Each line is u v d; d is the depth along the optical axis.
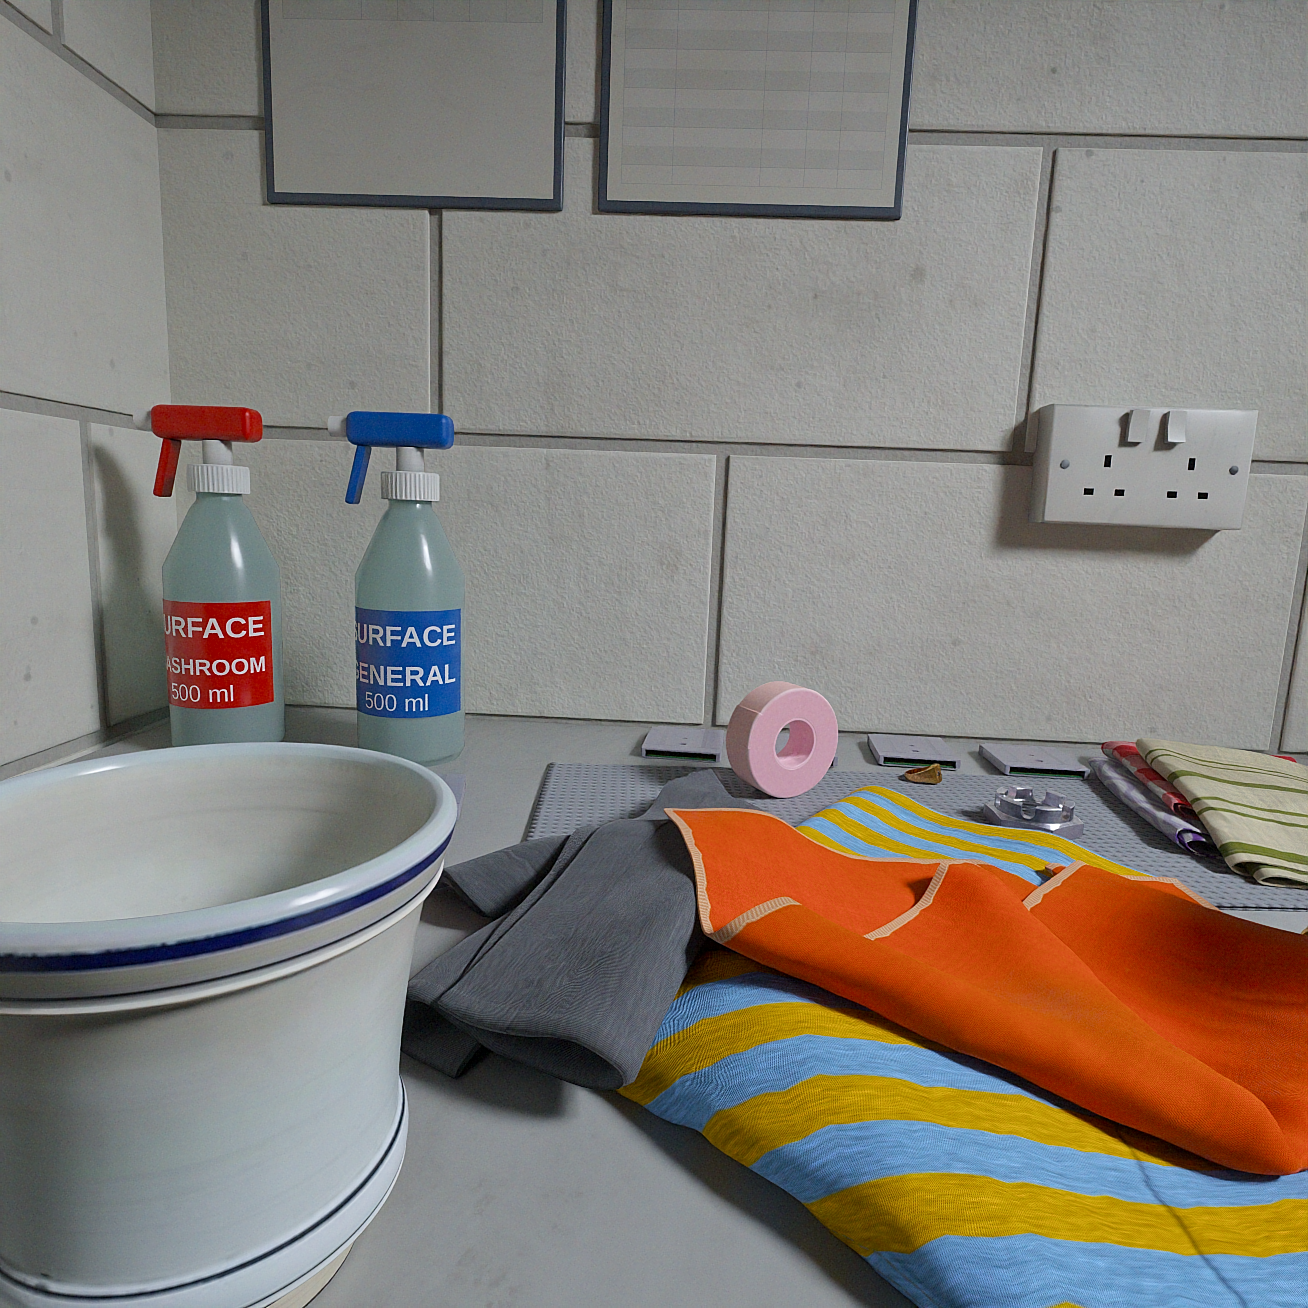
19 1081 0.139
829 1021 0.238
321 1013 0.157
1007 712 0.668
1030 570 0.650
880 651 0.665
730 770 0.568
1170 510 0.615
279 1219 0.161
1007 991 0.269
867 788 0.480
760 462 0.646
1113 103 0.597
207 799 0.221
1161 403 0.627
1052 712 0.667
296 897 0.142
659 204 0.617
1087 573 0.649
